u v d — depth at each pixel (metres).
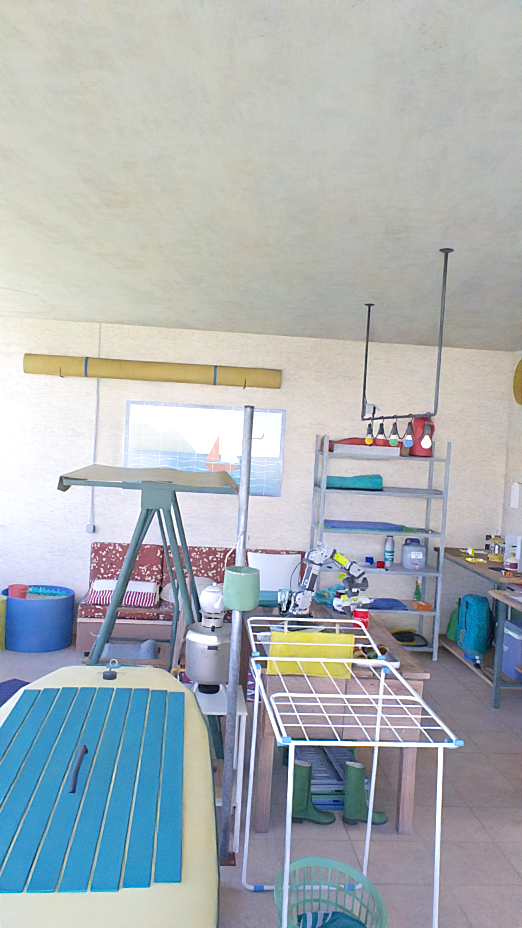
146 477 3.790
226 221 3.146
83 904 1.457
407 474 6.767
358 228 3.137
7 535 6.486
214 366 6.431
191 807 1.860
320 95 1.945
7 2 1.602
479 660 5.938
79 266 4.212
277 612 4.465
